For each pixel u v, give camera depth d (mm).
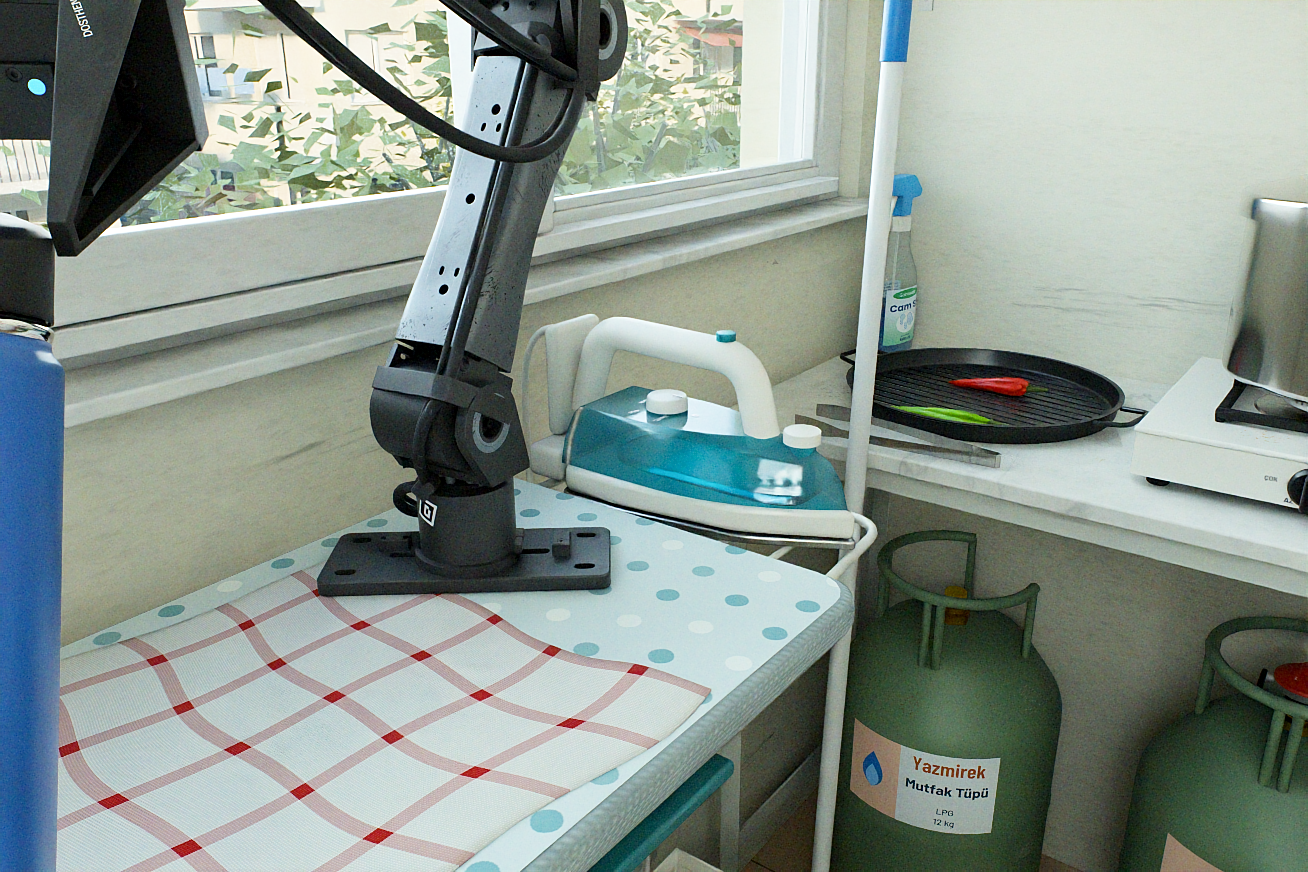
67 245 294
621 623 633
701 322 1222
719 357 766
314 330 776
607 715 543
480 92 657
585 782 494
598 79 670
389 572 674
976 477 1057
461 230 640
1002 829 1326
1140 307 1339
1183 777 1166
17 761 270
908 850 1351
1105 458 1099
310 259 777
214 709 552
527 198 644
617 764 506
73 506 674
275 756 515
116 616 713
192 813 476
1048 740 1319
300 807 480
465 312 602
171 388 659
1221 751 1145
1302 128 1181
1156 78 1255
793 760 1705
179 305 706
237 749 520
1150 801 1192
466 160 652
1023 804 1327
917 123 1448
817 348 1475
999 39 1351
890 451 1123
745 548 1287
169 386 658
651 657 597
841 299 1504
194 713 549
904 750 1306
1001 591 1571
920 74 1426
